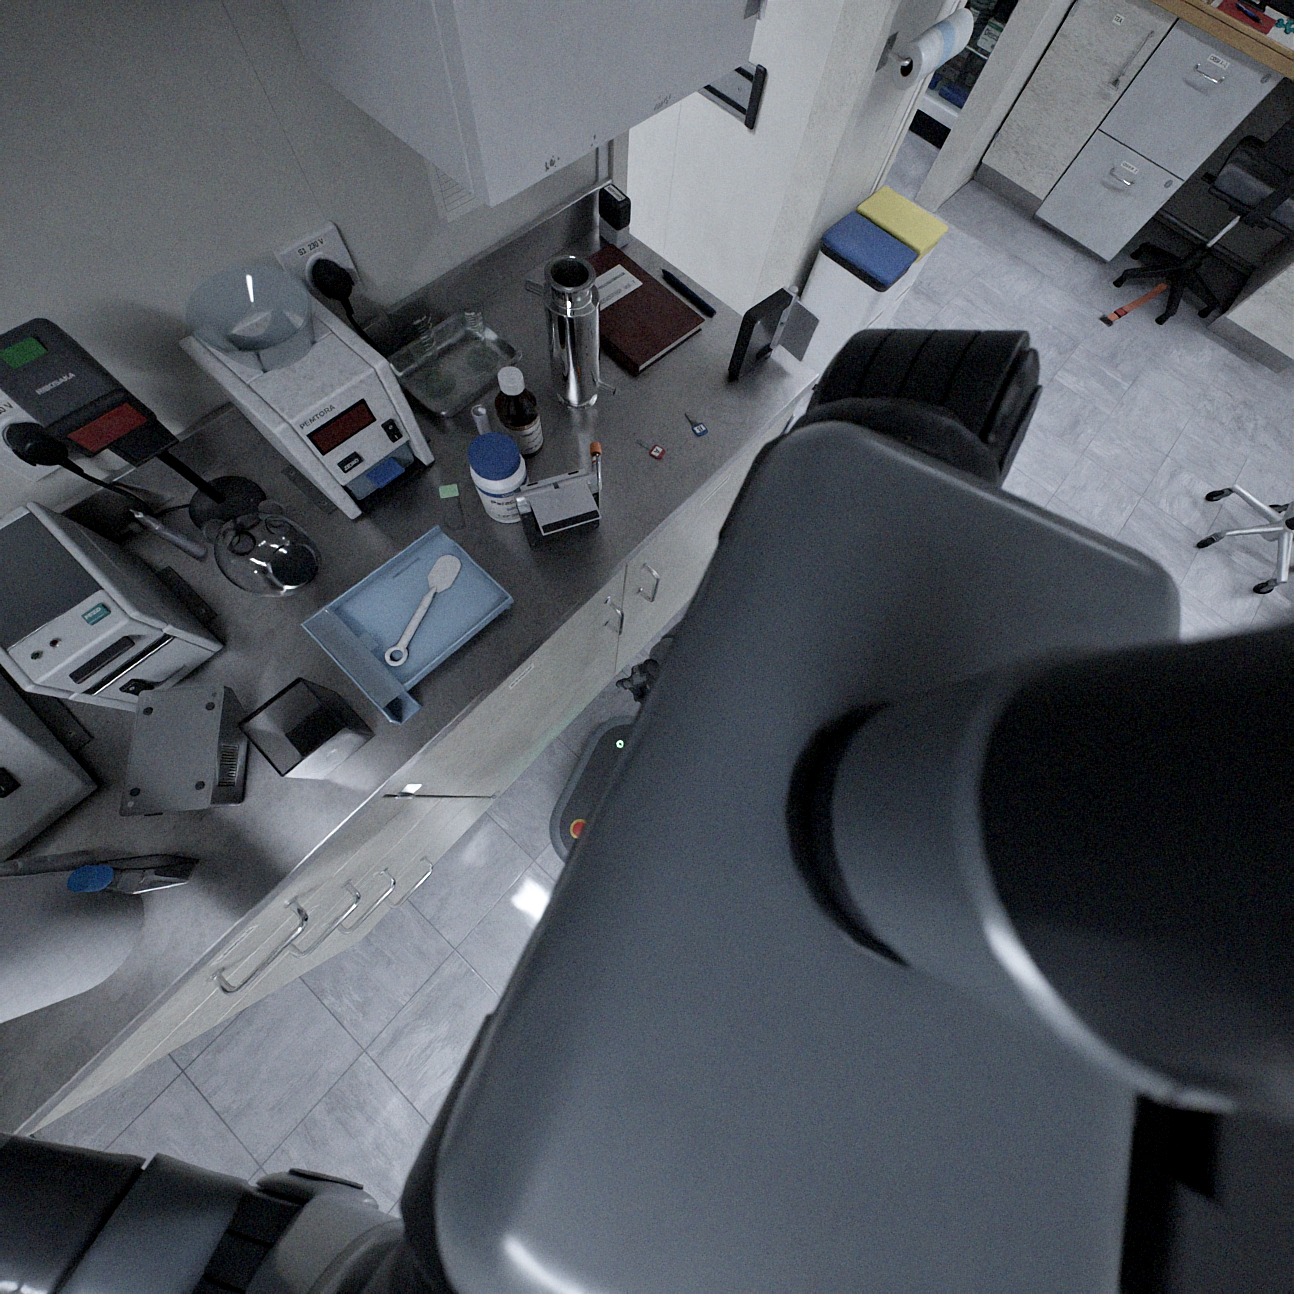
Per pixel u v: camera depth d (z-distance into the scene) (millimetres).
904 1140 109
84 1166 295
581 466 735
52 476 562
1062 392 2191
